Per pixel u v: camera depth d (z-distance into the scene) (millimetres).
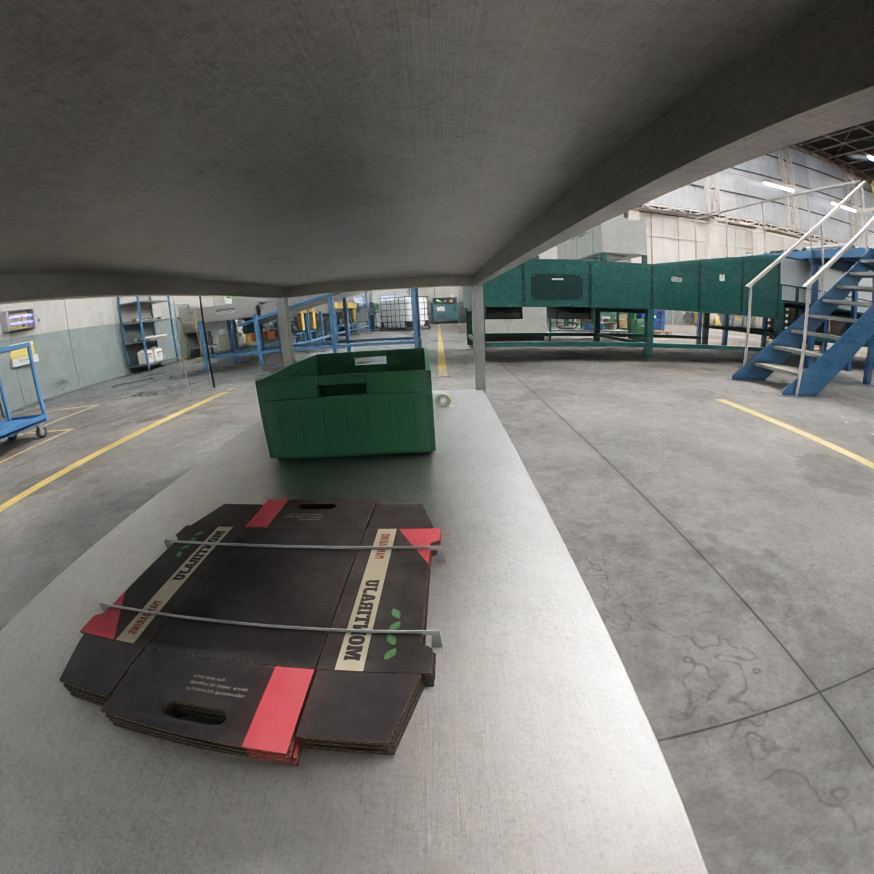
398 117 215
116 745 255
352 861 180
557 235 479
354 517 689
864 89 57
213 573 527
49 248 354
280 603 471
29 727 236
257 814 216
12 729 223
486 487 849
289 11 85
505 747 299
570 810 226
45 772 189
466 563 596
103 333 5560
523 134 248
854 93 62
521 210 508
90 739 252
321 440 1015
